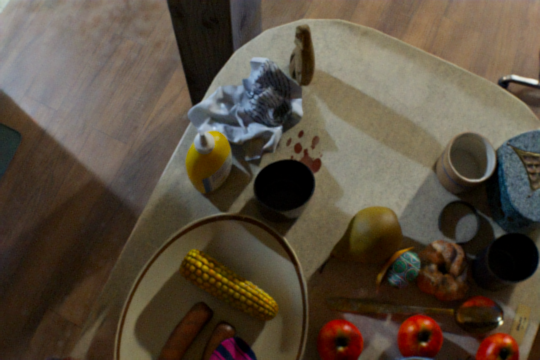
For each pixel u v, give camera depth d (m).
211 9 1.200
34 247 1.785
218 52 1.367
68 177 1.860
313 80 0.956
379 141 0.923
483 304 0.832
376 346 0.822
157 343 0.816
